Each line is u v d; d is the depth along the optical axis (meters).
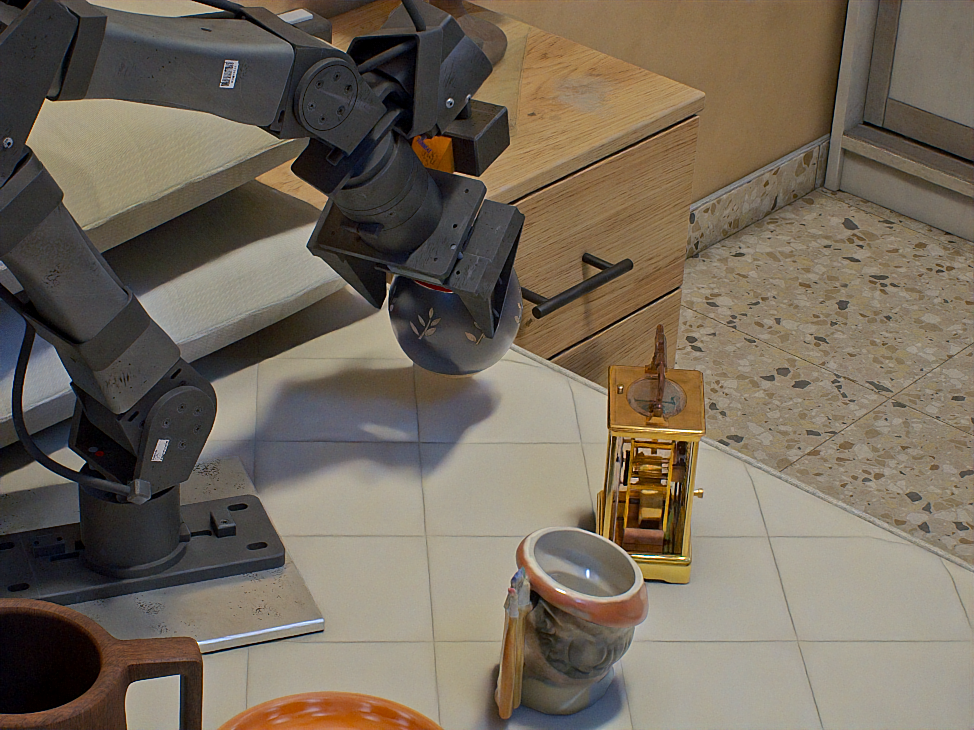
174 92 1.402
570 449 1.739
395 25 1.555
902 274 3.215
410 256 1.616
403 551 1.621
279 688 1.490
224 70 1.420
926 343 3.059
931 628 1.575
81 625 1.254
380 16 2.496
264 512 1.617
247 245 1.778
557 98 2.342
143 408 1.491
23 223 1.365
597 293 2.357
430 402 1.785
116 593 1.544
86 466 1.555
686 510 1.578
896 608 1.592
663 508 1.605
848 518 1.688
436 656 1.525
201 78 1.411
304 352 1.838
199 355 1.767
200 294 1.741
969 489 2.774
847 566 1.631
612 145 2.280
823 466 2.801
